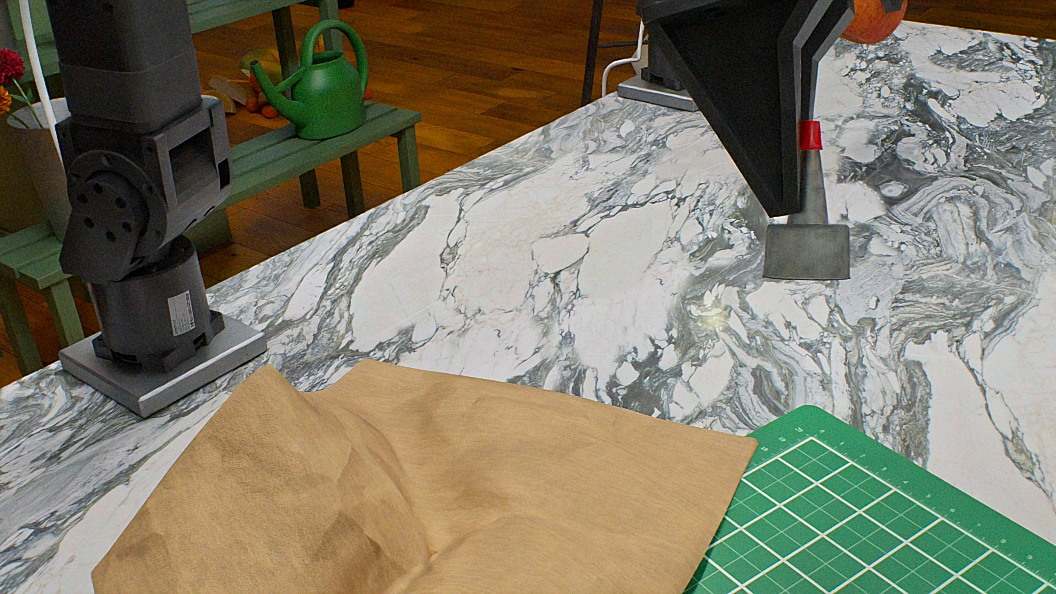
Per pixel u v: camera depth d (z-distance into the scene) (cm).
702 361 59.3
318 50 347.9
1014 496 48.2
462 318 64.6
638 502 46.0
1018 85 98.1
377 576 43.2
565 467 48.0
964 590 43.0
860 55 108.5
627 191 80.6
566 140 90.7
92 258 54.1
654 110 96.5
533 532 42.8
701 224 74.9
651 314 64.1
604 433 51.2
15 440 55.4
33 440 55.4
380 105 228.6
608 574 41.8
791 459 50.9
